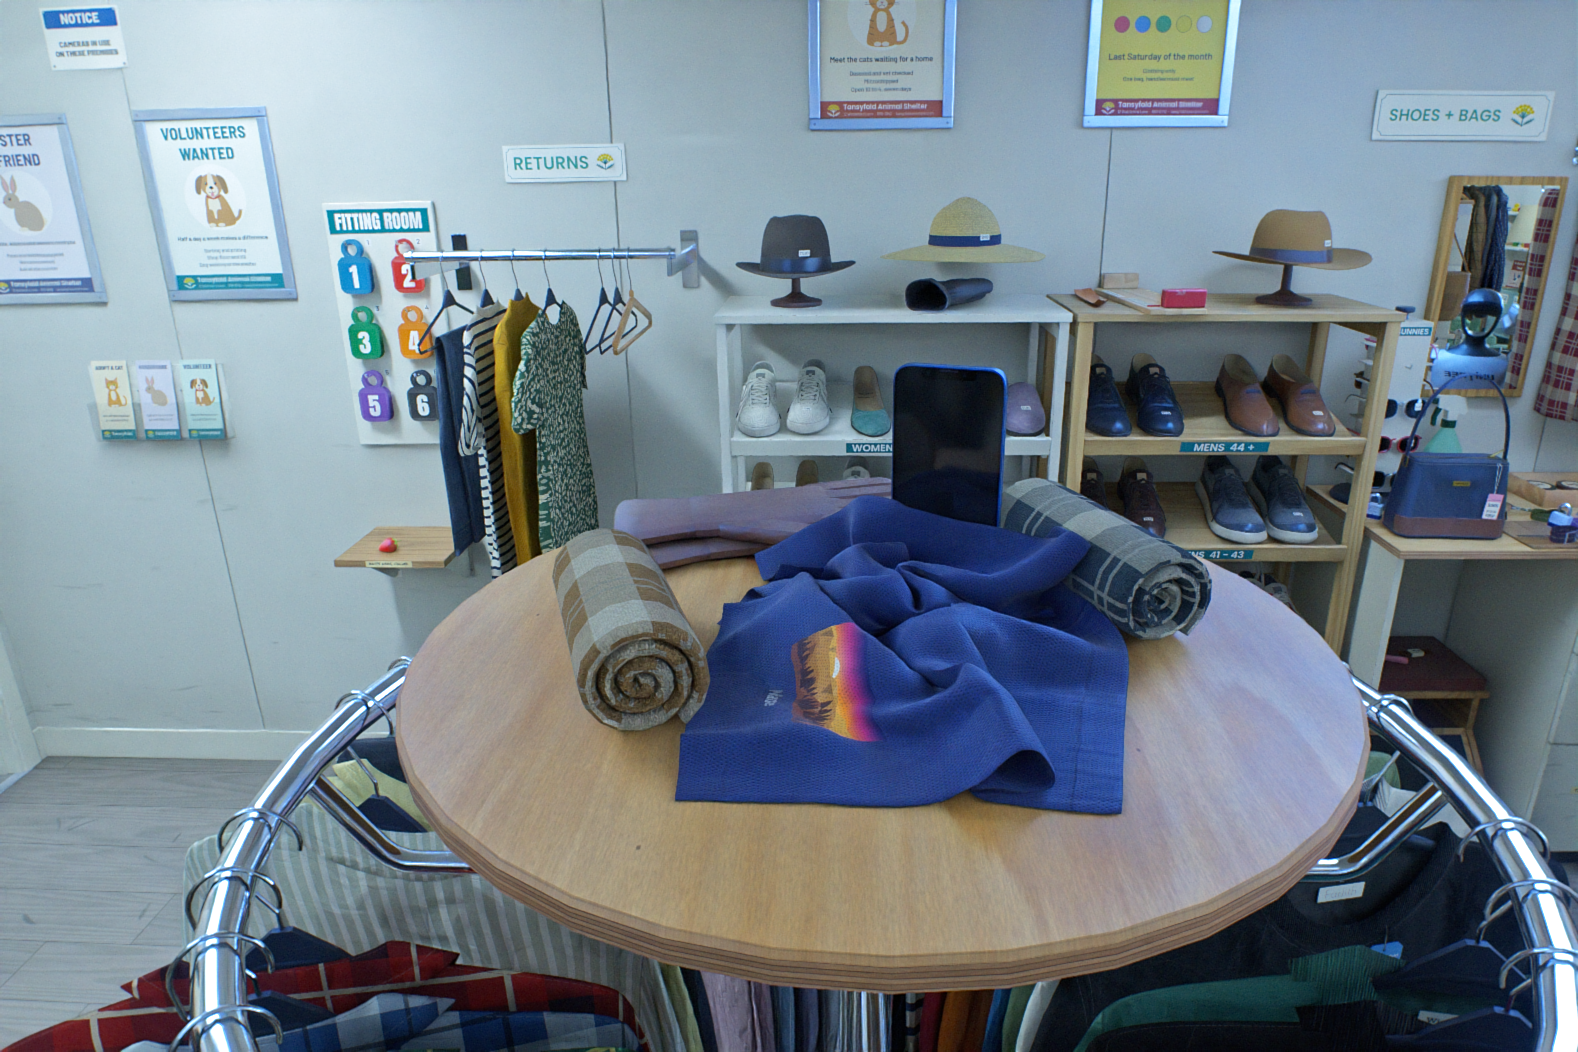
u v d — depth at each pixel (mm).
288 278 2552
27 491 2791
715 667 557
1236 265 2478
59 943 2318
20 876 2545
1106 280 2474
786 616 558
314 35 2363
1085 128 2382
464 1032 608
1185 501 2556
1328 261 2199
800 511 738
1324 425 2271
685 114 2400
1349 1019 573
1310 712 509
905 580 588
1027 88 2356
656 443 2685
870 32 2322
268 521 2799
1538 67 2298
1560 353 2430
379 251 2518
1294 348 2543
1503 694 2536
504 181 2466
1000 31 2315
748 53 2349
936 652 516
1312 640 586
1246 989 630
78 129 2451
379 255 2521
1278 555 2346
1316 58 2311
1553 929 481
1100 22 2291
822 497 769
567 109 2404
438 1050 560
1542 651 2391
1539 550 2186
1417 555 2198
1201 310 2134
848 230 2481
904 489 655
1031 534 648
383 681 738
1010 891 387
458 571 2737
